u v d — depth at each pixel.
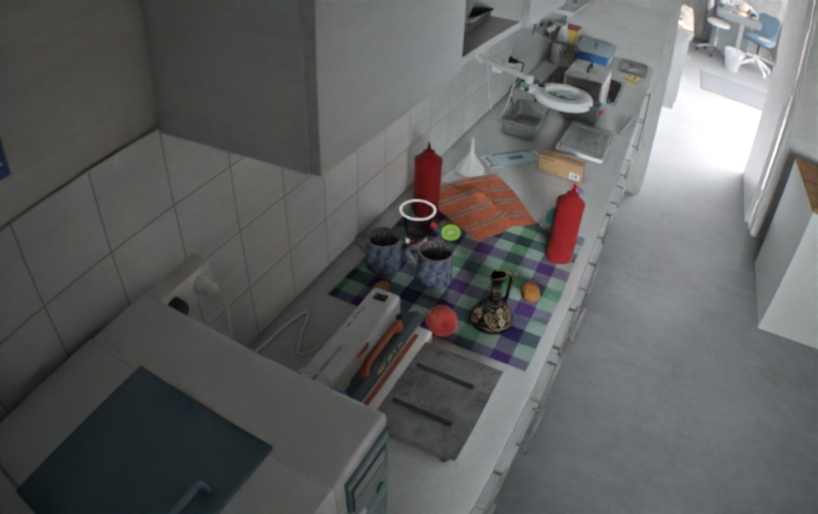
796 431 2.059
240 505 0.586
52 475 0.568
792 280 2.368
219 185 1.014
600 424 2.174
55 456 0.591
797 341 2.517
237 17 0.635
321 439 0.669
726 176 3.949
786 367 2.379
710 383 2.327
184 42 0.700
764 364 2.404
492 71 2.227
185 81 0.741
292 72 0.646
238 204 1.085
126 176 0.796
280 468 0.632
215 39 0.672
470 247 1.594
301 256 1.371
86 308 0.792
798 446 1.991
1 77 0.536
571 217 1.447
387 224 1.670
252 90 0.692
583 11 3.111
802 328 2.463
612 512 1.844
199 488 0.563
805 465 1.904
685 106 5.082
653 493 1.895
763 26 6.460
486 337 1.324
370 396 1.118
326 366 1.085
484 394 1.130
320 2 0.586
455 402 1.113
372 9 0.688
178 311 0.834
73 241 0.734
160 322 0.811
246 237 1.144
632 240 3.197
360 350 1.137
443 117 1.916
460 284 1.469
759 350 2.482
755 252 3.159
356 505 0.695
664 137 4.410
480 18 1.267
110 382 0.710
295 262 1.354
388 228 1.498
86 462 0.593
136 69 0.747
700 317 2.681
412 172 1.826
